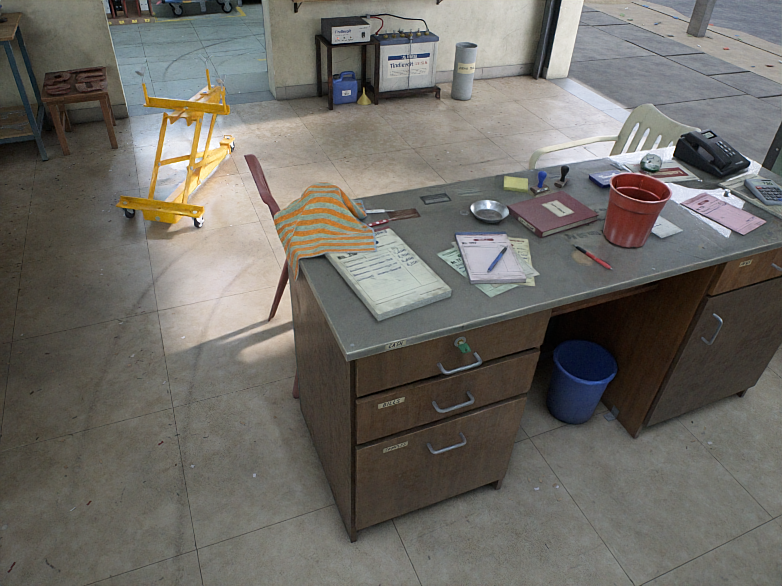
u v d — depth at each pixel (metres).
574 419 2.188
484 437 1.698
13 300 2.638
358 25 4.245
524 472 2.039
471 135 4.273
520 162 3.957
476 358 1.426
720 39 6.897
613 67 5.745
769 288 1.843
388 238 1.561
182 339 2.488
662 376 1.966
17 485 1.909
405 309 1.356
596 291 1.472
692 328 1.811
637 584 1.740
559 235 1.658
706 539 1.861
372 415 1.427
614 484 2.013
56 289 2.712
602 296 1.837
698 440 2.176
